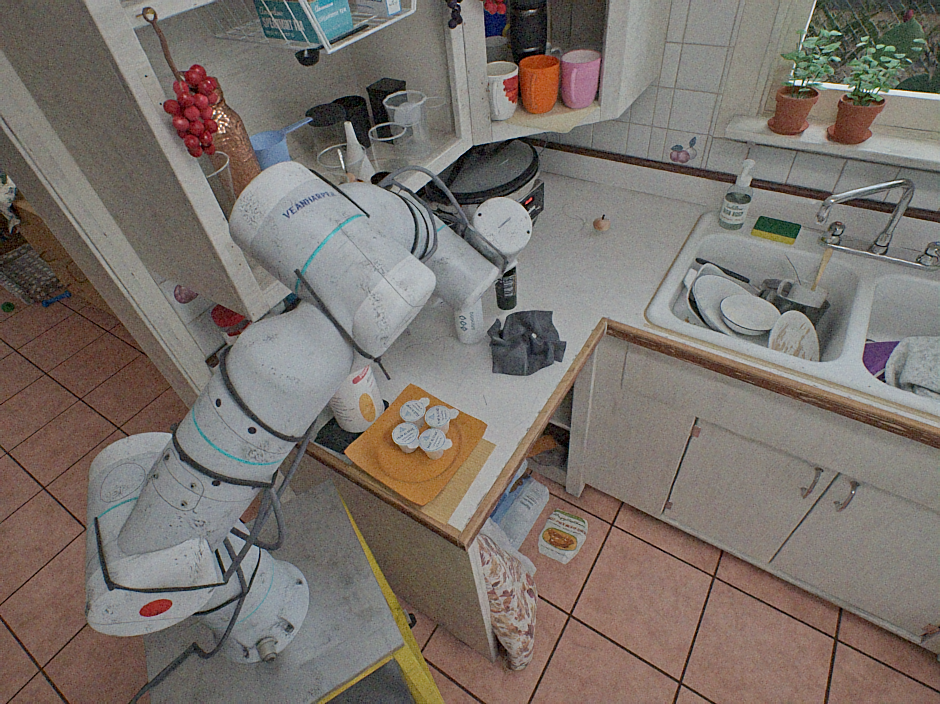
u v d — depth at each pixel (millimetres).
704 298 1341
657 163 1567
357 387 1002
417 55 1122
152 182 727
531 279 1402
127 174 757
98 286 1044
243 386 465
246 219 458
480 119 1186
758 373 1113
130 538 521
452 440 1048
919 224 1293
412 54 1127
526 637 1369
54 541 2010
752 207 1490
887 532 1253
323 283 457
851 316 1193
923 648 1502
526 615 1365
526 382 1156
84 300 3091
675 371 1277
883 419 1019
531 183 1410
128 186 783
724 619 1603
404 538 1210
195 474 491
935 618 1348
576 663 1560
